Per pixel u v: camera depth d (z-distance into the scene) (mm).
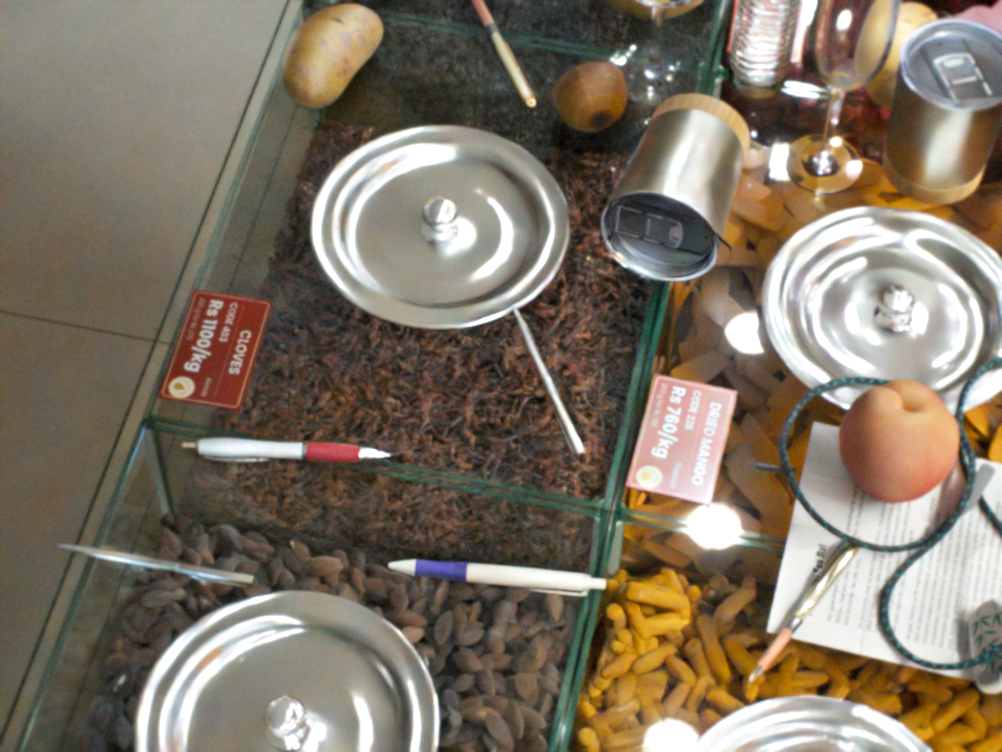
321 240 1499
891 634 1327
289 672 1318
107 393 2516
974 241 1511
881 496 1355
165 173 2710
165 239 2649
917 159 1496
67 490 2439
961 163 1491
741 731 1292
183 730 1295
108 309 2586
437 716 1292
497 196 1538
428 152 1553
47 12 2865
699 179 1438
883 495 1353
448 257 1504
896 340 1471
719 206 1445
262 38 2846
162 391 1424
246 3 2882
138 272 2619
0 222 2659
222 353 1443
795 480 1374
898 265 1510
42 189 2691
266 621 1329
